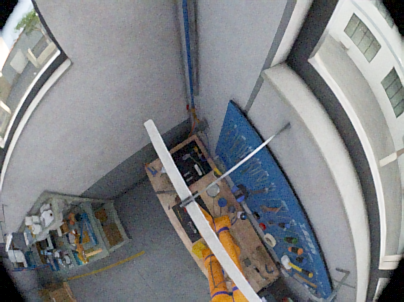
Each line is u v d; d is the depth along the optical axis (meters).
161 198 1.461
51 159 0.665
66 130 0.647
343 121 0.249
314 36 0.211
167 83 0.986
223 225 0.928
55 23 0.196
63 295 0.943
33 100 0.354
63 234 1.199
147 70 0.783
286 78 0.323
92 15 0.312
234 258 0.714
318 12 0.154
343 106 0.233
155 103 1.084
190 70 0.730
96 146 0.984
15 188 0.373
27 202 0.575
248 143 0.609
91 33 0.378
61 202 1.106
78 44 0.368
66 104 0.535
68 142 0.722
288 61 0.341
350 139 0.241
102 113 0.798
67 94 0.502
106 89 0.686
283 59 0.338
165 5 0.487
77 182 1.116
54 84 0.380
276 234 0.764
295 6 0.157
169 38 0.680
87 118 0.729
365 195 0.204
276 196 0.575
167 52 0.758
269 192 0.627
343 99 0.241
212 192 1.470
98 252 1.223
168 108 1.243
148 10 0.466
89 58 0.467
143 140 1.400
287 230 0.593
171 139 1.780
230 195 1.469
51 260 0.709
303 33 0.236
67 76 0.434
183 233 1.348
